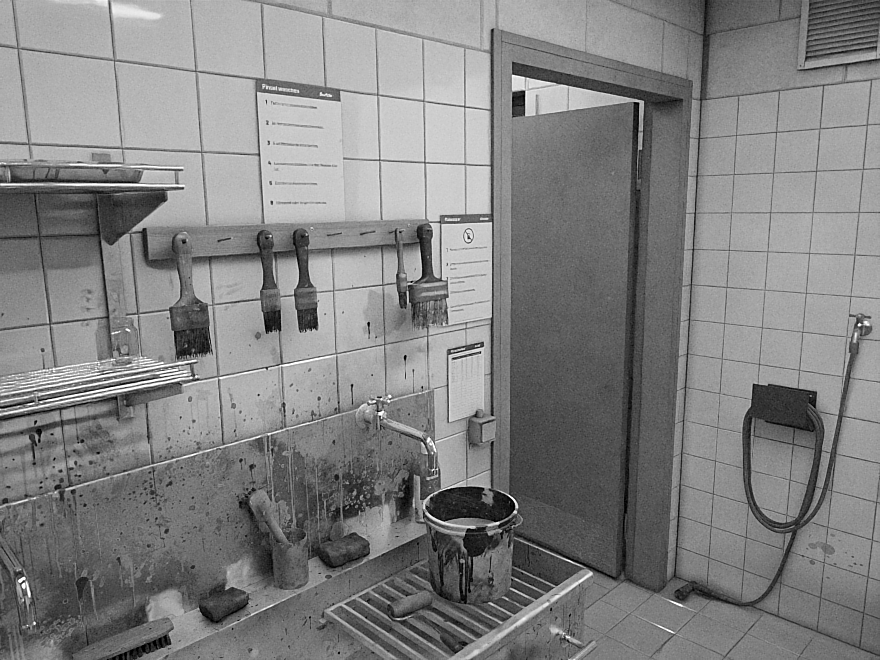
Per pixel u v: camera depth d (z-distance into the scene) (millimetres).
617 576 3101
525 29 1933
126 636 1248
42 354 1159
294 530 1513
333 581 1514
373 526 1720
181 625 1341
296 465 1531
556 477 3273
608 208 2863
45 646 1198
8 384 1044
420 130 1700
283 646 1438
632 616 2818
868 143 2342
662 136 2682
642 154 2768
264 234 1361
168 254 1269
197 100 1299
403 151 1669
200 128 1307
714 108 2699
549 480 3308
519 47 1905
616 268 2873
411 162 1698
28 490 1169
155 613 1336
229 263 1381
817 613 2681
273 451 1484
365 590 1575
